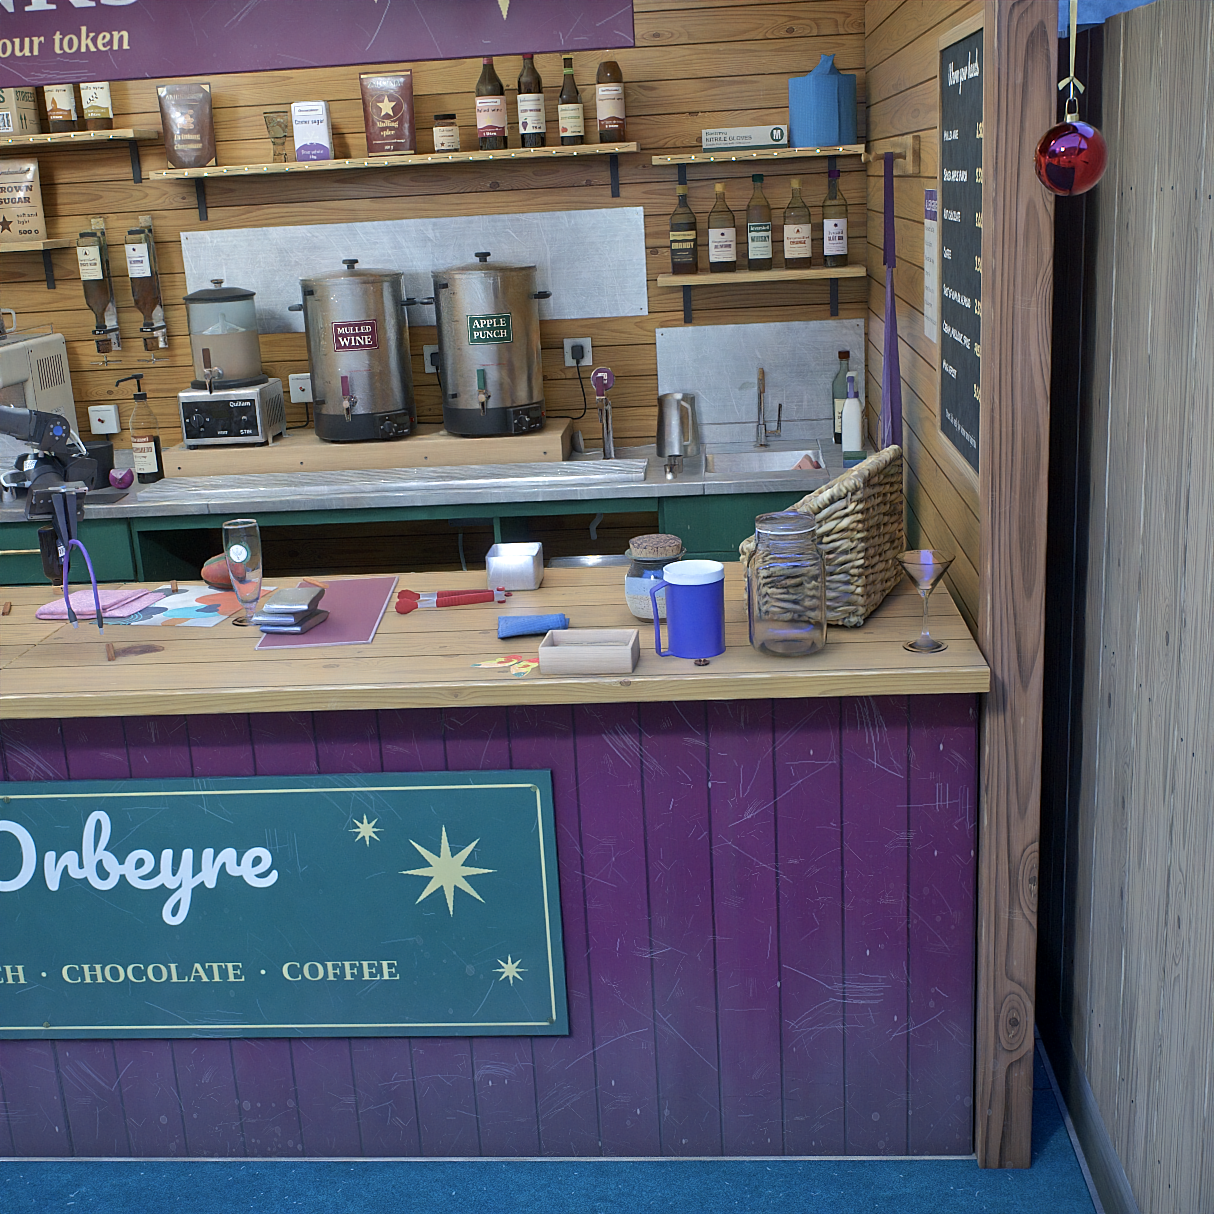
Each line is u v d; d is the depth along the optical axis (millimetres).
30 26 2226
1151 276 2088
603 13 2166
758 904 2602
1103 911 2496
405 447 4444
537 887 2608
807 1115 2708
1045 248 2234
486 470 4329
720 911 2610
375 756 2576
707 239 4556
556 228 4574
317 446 4462
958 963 2606
